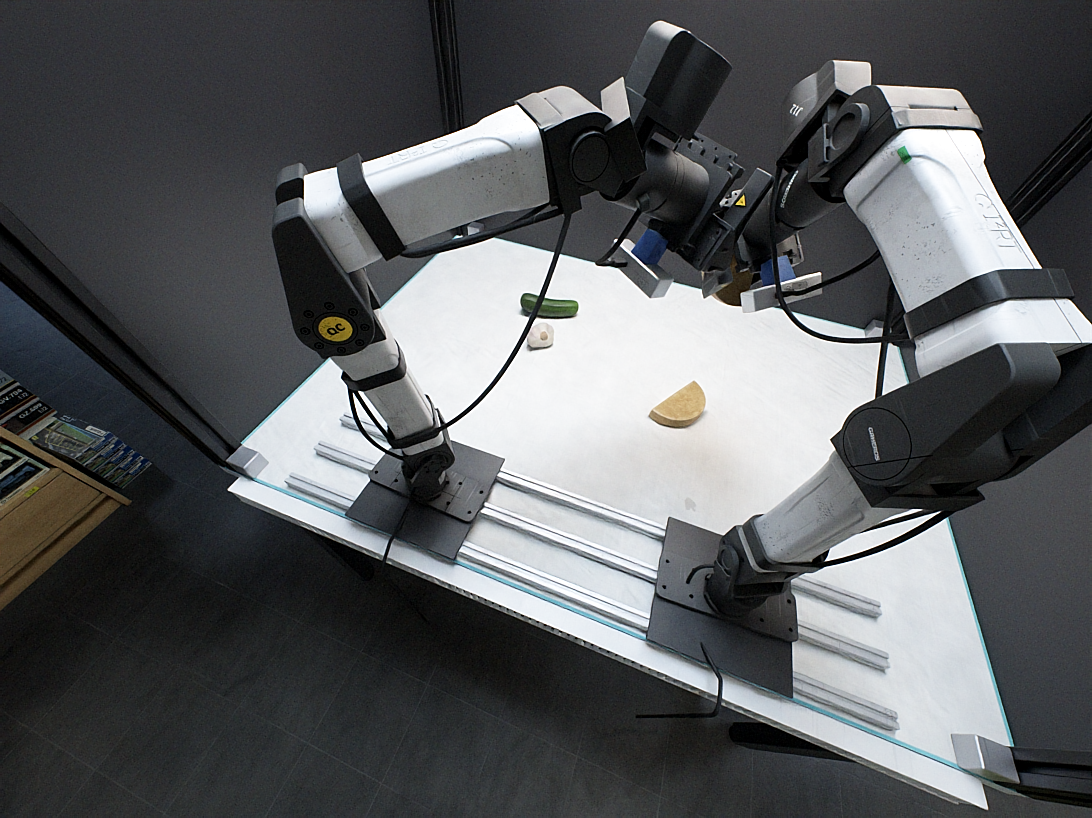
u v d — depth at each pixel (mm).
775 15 697
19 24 367
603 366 903
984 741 487
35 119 392
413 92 862
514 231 1182
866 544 674
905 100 287
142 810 938
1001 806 1027
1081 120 665
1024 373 210
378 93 775
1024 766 474
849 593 603
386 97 796
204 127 526
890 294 375
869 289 965
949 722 527
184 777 976
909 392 264
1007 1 607
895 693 544
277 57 583
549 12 797
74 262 450
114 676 1090
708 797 1006
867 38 680
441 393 827
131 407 1637
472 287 1059
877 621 600
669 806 992
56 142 410
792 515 405
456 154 290
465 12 843
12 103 377
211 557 1294
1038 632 529
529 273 1114
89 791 952
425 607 1239
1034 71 645
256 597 1229
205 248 572
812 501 378
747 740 994
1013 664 545
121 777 970
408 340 919
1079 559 512
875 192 301
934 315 262
